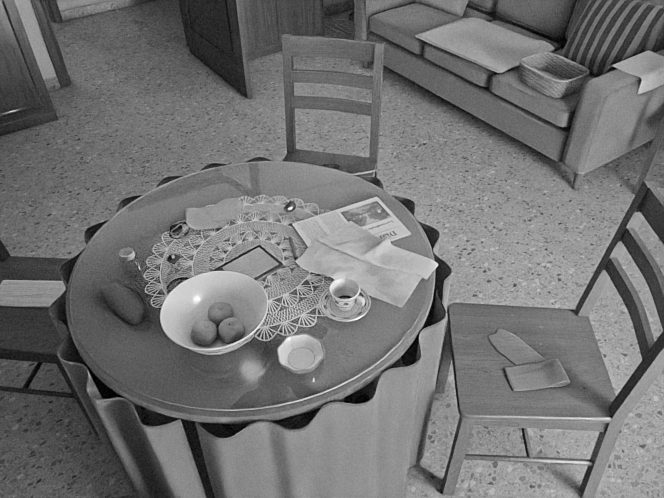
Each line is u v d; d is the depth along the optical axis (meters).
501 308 1.877
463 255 2.743
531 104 3.042
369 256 1.608
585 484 1.826
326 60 4.383
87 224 2.973
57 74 4.066
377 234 1.692
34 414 2.147
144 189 3.191
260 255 1.632
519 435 2.044
